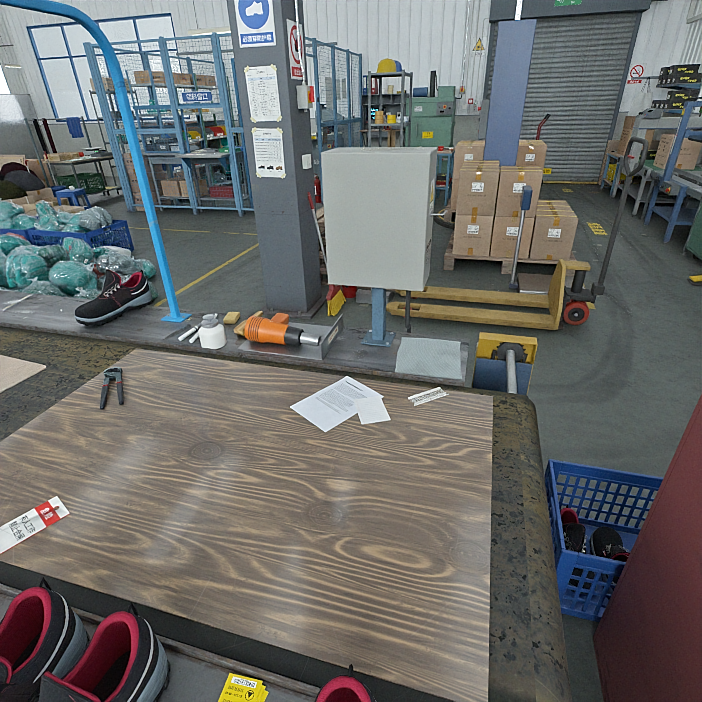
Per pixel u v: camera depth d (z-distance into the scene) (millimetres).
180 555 789
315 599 712
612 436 2154
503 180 3875
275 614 693
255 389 1247
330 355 1411
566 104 7921
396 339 1495
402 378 1287
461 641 651
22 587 746
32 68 10486
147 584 742
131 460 1007
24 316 1745
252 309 3620
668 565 951
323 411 1149
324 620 683
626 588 1150
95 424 1126
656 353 2837
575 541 1515
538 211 4161
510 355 1472
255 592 725
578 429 2206
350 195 1226
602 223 5796
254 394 1226
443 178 6904
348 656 638
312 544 802
